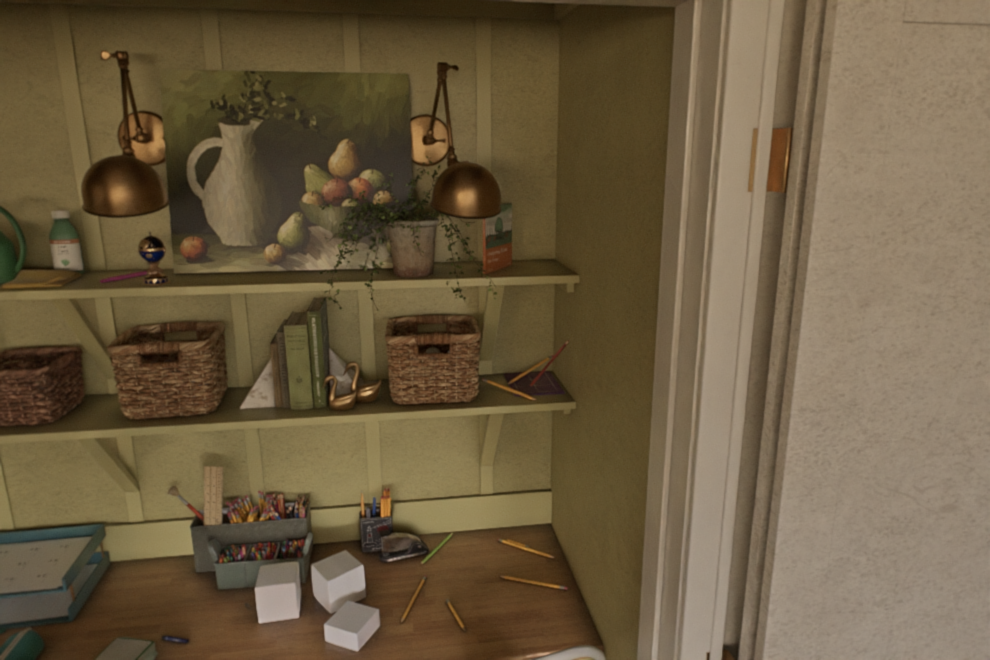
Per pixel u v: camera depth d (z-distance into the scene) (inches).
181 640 60.77
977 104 32.50
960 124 32.61
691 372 38.49
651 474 44.16
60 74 61.19
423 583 69.20
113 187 51.40
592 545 63.11
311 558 73.43
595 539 62.02
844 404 35.11
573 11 62.12
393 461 76.03
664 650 44.33
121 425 61.00
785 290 34.75
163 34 61.92
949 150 32.85
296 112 63.95
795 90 34.80
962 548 39.36
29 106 61.63
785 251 34.60
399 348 64.01
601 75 54.76
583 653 55.31
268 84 63.33
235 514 70.68
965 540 39.24
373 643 60.77
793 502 36.11
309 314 62.96
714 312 36.55
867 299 34.14
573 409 68.02
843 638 39.53
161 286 58.15
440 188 57.04
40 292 56.36
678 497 41.04
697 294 37.31
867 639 39.87
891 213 33.17
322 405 65.29
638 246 48.03
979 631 41.26
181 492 72.97
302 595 67.32
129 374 60.66
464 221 70.60
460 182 56.26
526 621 63.62
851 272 33.25
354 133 64.97
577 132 62.44
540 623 63.35
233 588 68.39
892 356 35.25
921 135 32.40
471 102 67.75
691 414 38.72
